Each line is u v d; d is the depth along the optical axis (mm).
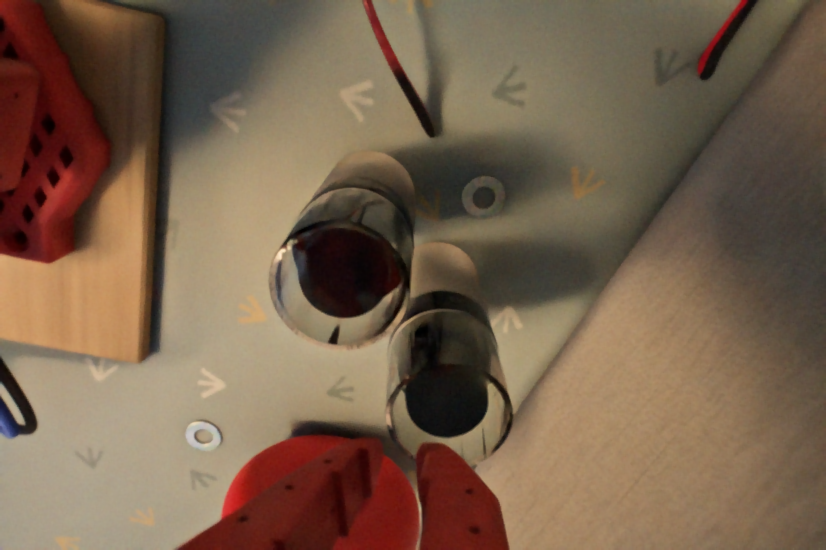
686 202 255
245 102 200
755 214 209
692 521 174
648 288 253
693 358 206
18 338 227
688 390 201
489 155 207
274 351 240
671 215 262
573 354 289
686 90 197
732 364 187
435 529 81
